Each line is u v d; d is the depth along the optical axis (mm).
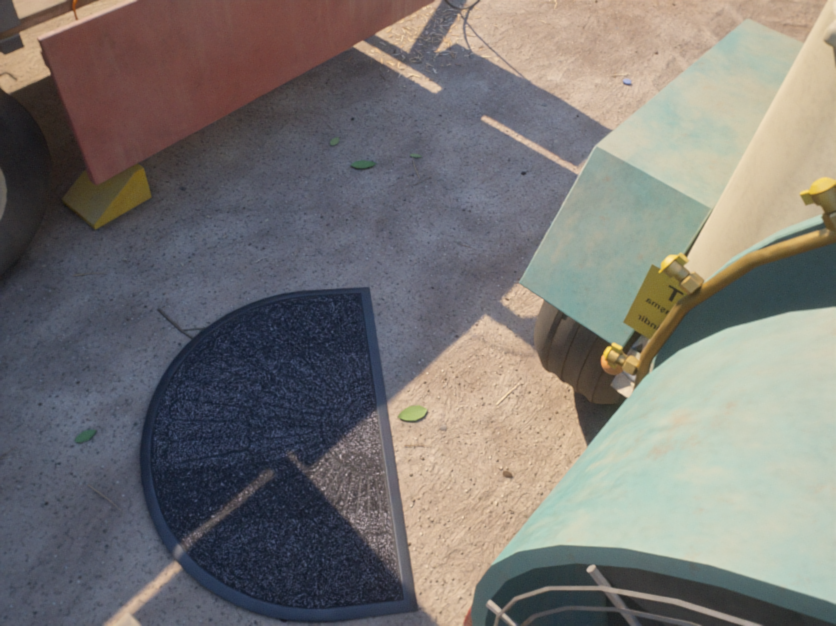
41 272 2059
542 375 1969
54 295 2014
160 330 1966
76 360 1890
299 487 1710
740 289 890
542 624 952
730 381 643
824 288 816
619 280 1318
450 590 1601
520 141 2576
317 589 1570
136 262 2108
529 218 2339
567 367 1638
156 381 1868
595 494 628
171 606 1536
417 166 2453
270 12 1986
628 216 1291
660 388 742
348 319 2028
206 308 2023
